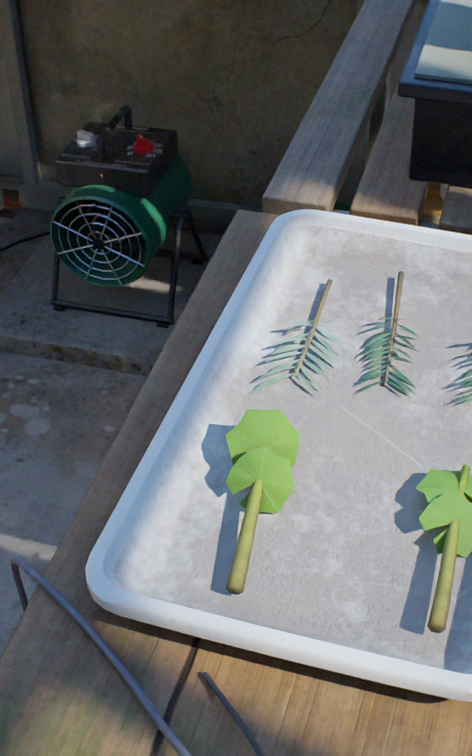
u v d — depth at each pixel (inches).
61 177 67.67
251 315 23.12
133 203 66.93
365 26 36.99
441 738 15.84
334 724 16.12
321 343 23.16
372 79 33.51
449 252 24.71
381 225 25.06
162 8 73.38
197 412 20.69
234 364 22.14
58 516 61.33
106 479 20.30
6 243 83.45
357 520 19.26
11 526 60.78
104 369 71.30
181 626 16.66
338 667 16.03
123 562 17.95
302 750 15.78
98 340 71.19
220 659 17.12
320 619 17.60
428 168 28.09
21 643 17.41
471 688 15.45
